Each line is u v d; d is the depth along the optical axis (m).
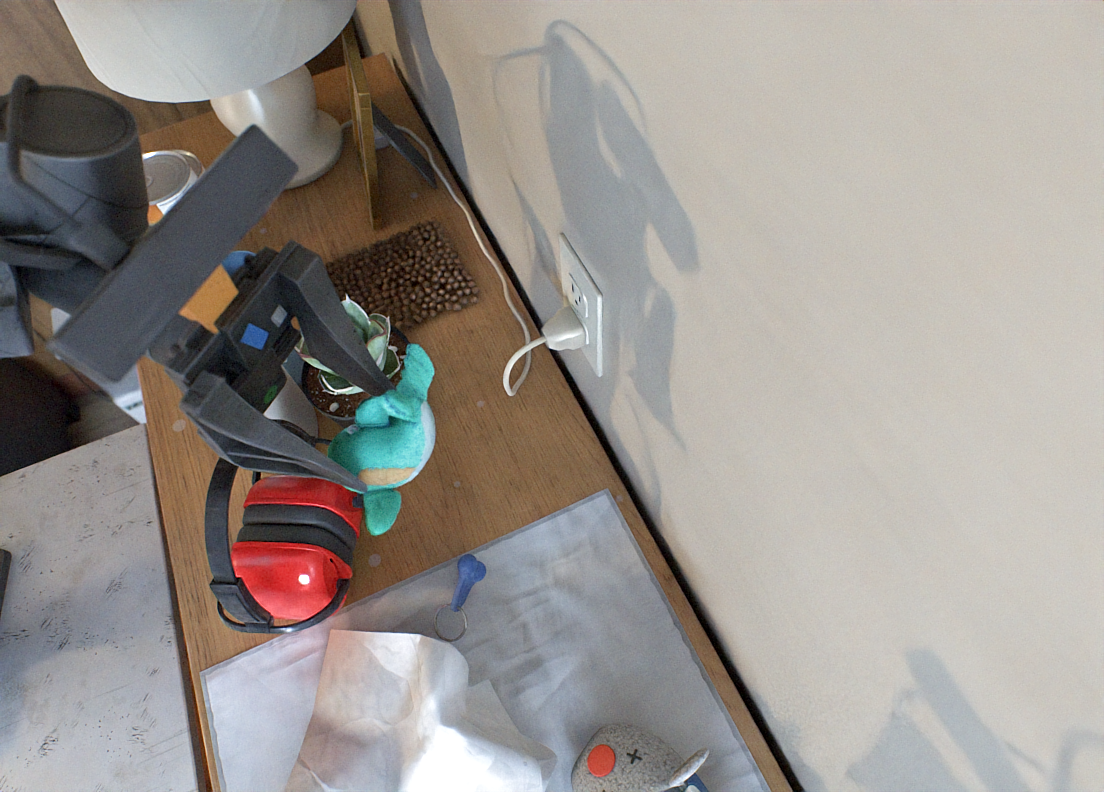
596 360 0.571
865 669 0.335
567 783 0.530
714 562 0.503
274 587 0.532
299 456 0.369
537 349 0.723
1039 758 0.234
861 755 0.386
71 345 0.252
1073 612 0.192
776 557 0.385
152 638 0.633
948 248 0.182
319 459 0.378
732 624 0.525
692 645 0.571
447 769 0.502
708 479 0.440
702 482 0.454
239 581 0.465
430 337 0.741
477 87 0.593
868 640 0.319
